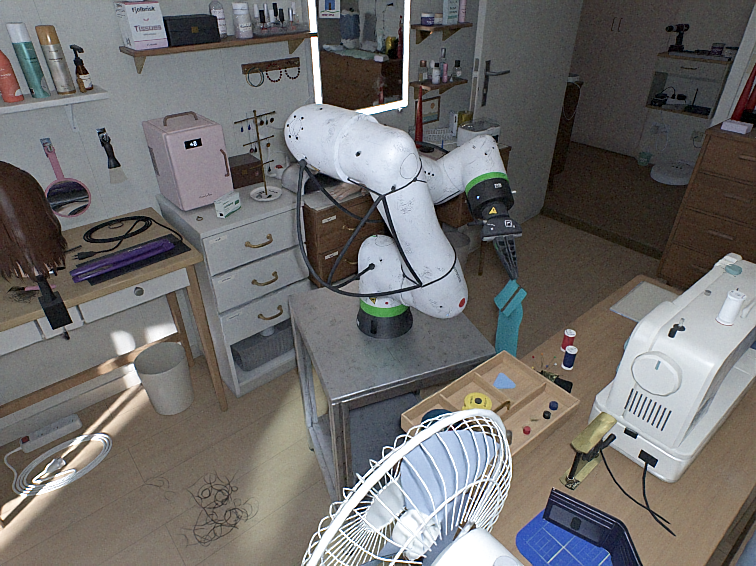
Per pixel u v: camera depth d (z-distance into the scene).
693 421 0.811
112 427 1.933
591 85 4.482
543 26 2.605
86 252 1.530
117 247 1.581
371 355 1.246
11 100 1.372
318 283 1.990
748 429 0.978
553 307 2.564
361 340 1.295
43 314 1.313
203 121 1.664
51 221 1.205
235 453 1.826
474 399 0.932
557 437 0.966
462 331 1.322
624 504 0.847
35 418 1.901
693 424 0.833
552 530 0.807
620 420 0.893
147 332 2.065
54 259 1.219
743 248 2.177
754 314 0.820
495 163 1.150
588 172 4.150
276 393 2.075
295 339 1.529
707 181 2.191
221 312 1.758
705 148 2.151
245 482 1.724
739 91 2.365
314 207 1.815
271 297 1.877
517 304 1.101
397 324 1.291
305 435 1.891
